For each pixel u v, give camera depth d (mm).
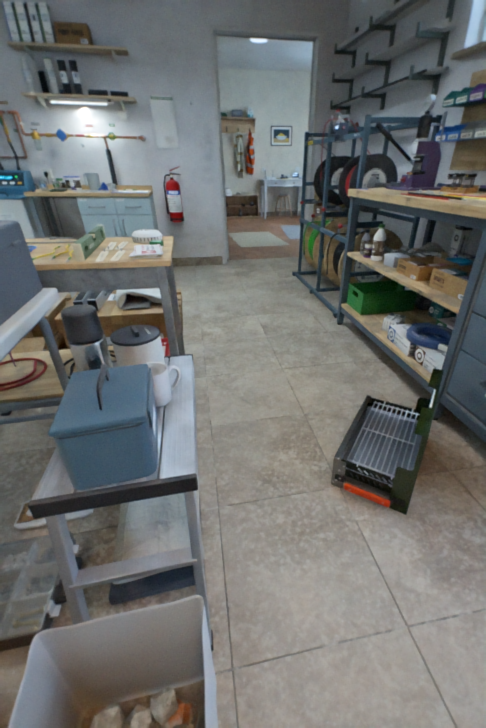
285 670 852
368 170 2604
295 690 821
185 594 994
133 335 1008
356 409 1724
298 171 7953
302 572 1043
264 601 977
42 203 3666
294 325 2643
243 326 2628
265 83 7090
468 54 2066
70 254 1144
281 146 7656
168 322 1217
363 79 3261
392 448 1393
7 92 3221
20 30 2946
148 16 3158
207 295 3262
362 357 2194
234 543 1120
